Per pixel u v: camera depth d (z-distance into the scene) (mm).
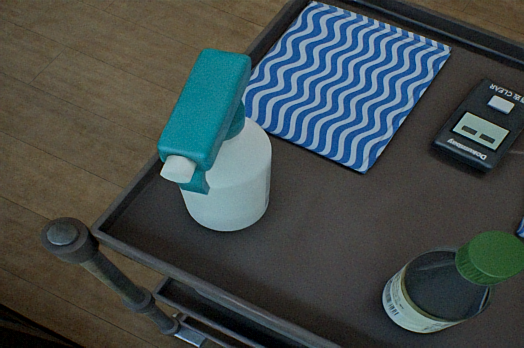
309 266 537
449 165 579
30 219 1415
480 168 570
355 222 554
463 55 631
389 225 553
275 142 587
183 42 1626
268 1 1687
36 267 1369
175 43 1624
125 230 548
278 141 587
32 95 1553
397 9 644
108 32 1636
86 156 1484
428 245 546
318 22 640
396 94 604
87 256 544
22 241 1393
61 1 1677
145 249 541
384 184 570
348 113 593
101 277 646
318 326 515
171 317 1142
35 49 1611
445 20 626
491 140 570
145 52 1611
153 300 859
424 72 616
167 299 837
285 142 587
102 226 532
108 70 1587
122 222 551
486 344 511
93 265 594
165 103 1548
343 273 535
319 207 560
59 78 1575
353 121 589
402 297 444
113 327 1317
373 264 538
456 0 1697
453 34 639
